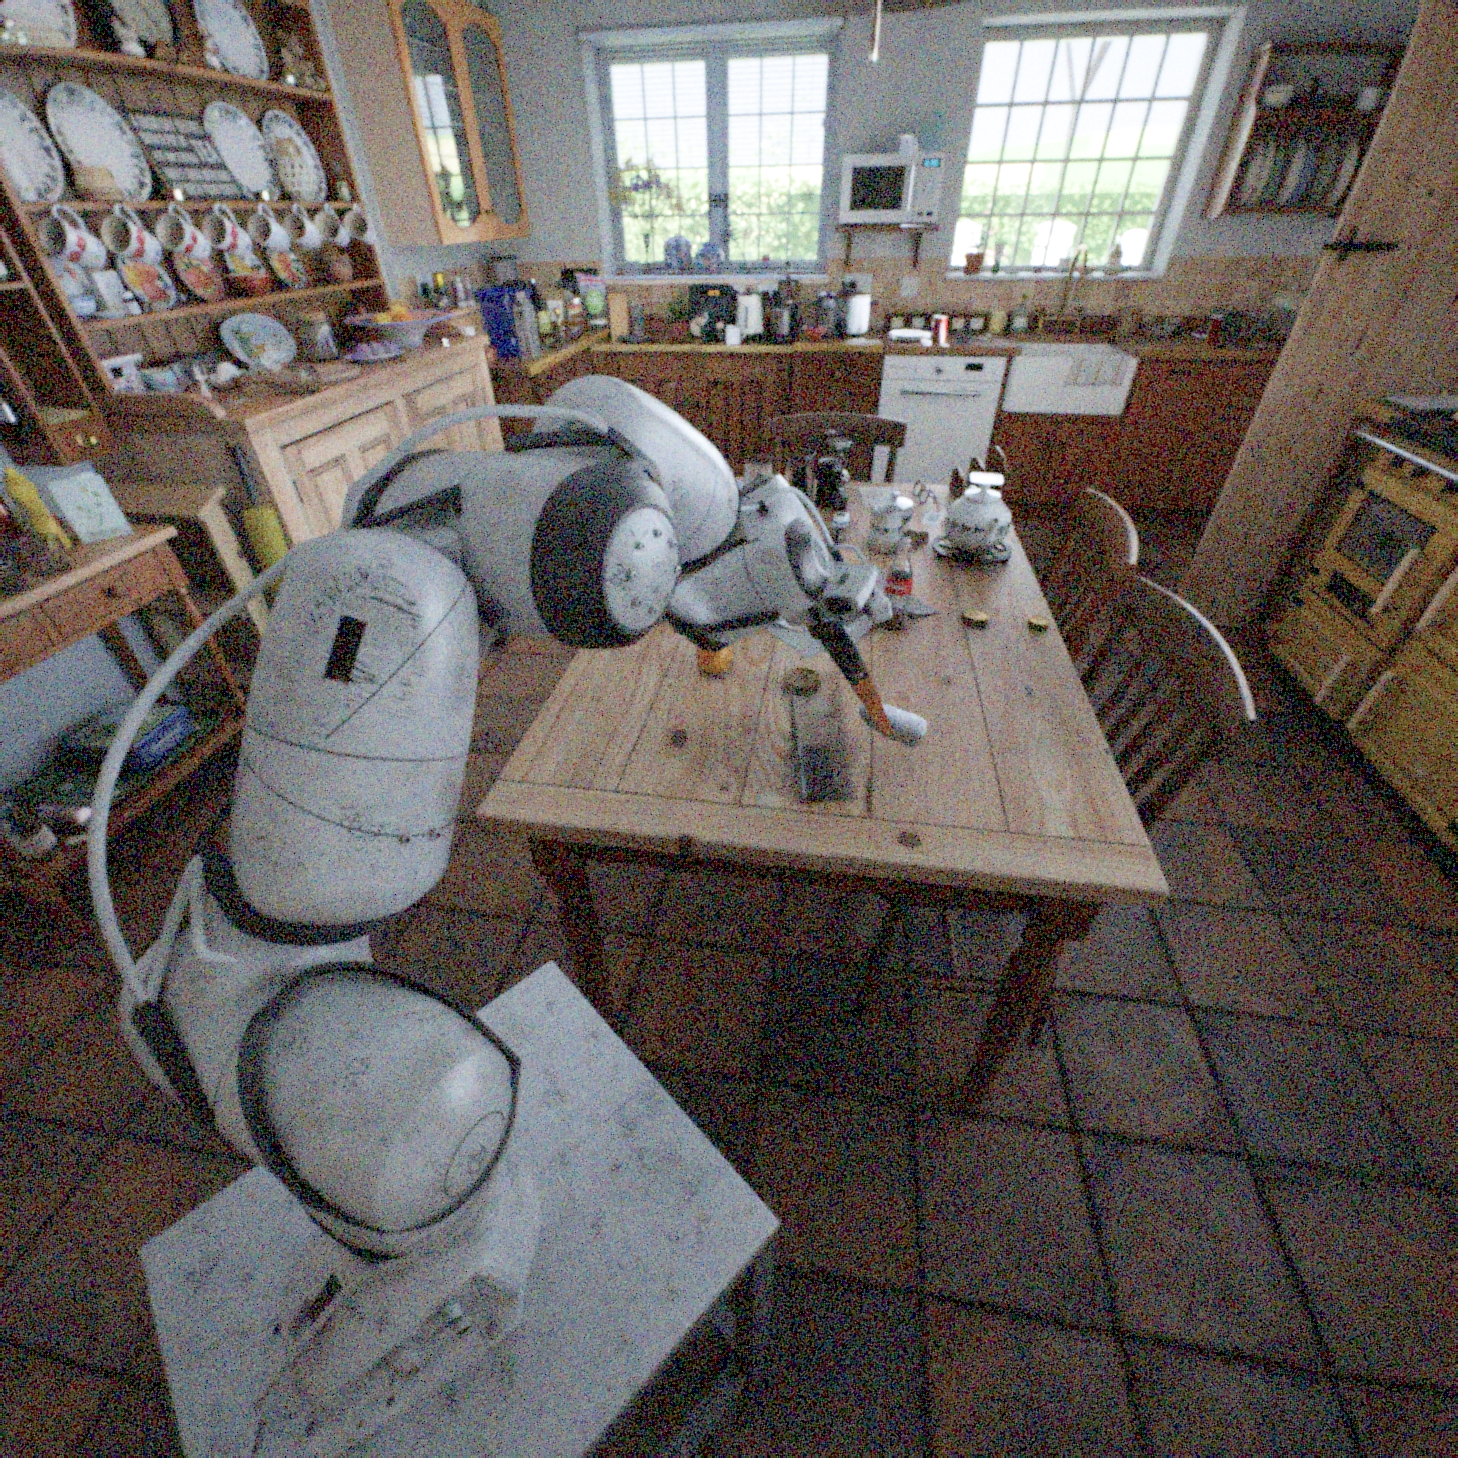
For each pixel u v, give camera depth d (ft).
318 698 1.037
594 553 1.152
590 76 11.354
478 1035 1.255
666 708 3.719
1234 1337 3.519
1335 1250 3.802
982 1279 3.725
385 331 8.570
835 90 10.751
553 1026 2.501
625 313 12.673
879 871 2.890
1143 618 3.893
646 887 5.929
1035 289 11.869
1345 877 5.882
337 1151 1.055
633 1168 2.124
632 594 1.221
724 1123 4.391
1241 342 10.912
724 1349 3.517
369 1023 1.166
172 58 6.221
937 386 11.396
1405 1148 4.204
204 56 6.676
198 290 7.073
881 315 12.487
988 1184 4.088
